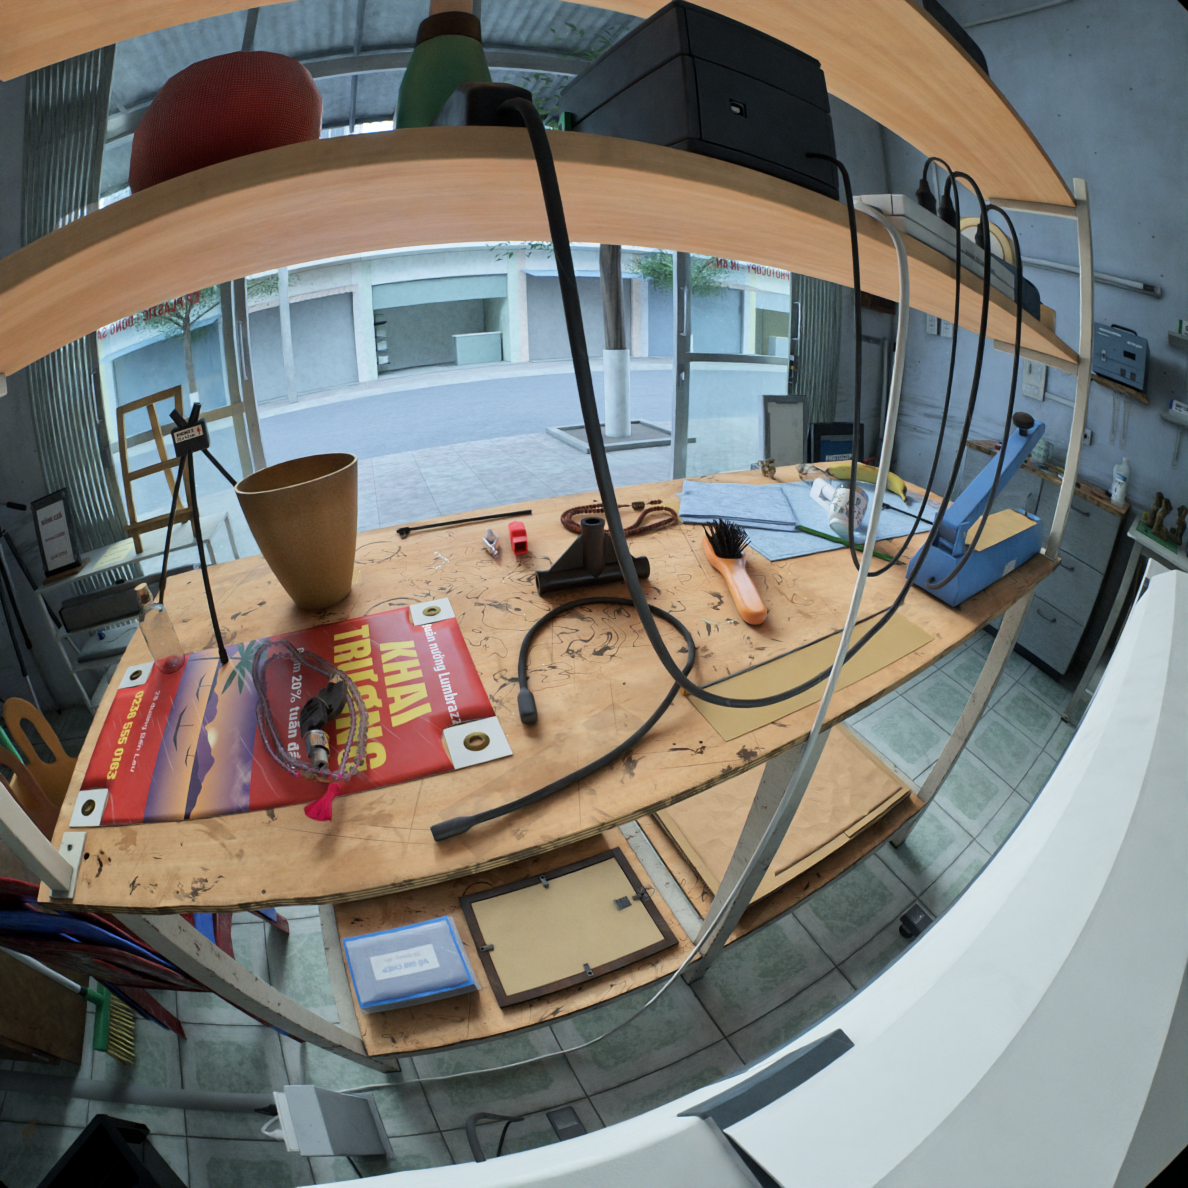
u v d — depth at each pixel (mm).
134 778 293
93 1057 321
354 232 248
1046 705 1362
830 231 245
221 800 297
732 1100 78
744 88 173
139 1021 471
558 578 561
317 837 284
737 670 443
